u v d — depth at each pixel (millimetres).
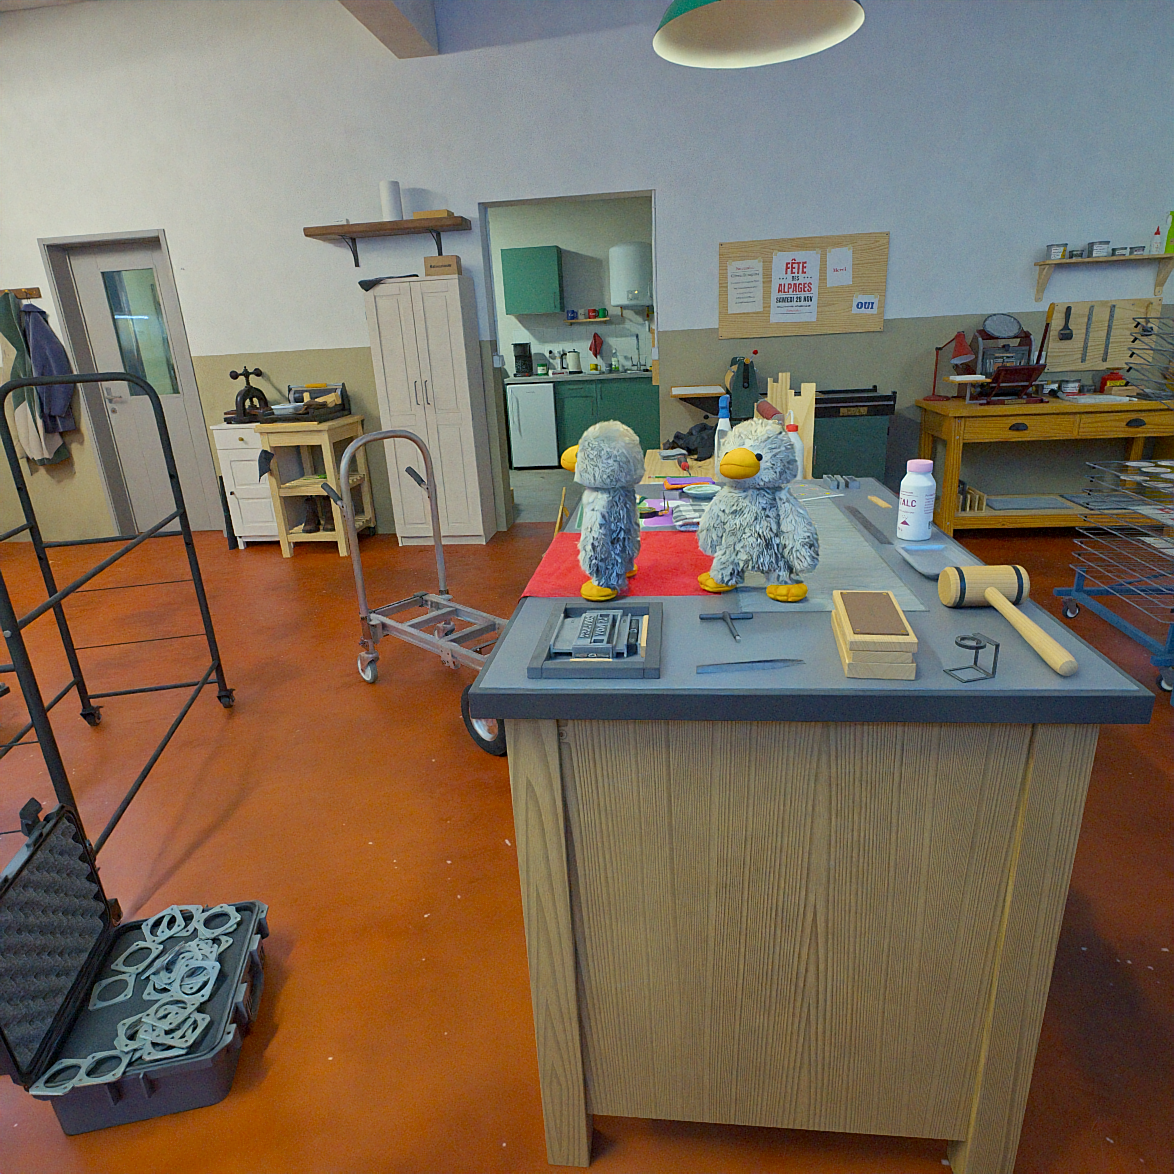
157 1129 1358
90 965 1545
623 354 7776
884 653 907
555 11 4301
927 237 4471
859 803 986
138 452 5673
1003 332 4361
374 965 1690
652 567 1389
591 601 1235
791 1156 1258
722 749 982
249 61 4558
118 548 5463
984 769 950
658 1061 1177
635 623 1090
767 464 1113
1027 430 4190
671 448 2831
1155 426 4111
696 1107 1201
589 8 4278
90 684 3220
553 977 1128
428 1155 1290
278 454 5041
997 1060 1087
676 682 939
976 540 4548
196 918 1669
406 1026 1536
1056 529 4682
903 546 1376
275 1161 1294
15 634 1559
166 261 4995
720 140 4423
